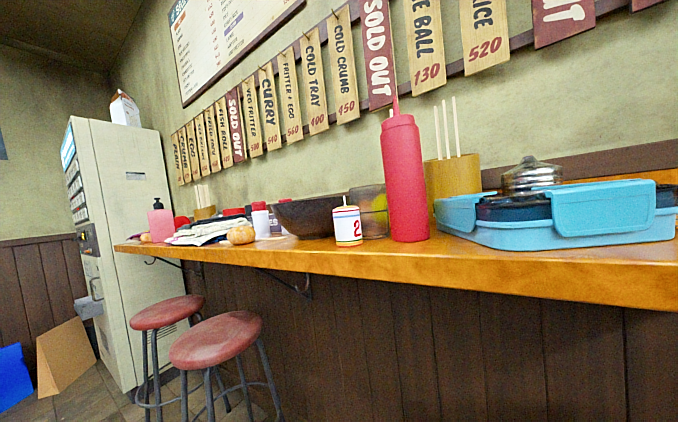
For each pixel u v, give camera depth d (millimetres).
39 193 1552
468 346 511
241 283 1049
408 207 278
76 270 1669
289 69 689
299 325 844
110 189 1152
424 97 503
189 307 972
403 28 511
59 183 1630
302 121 717
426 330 563
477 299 493
